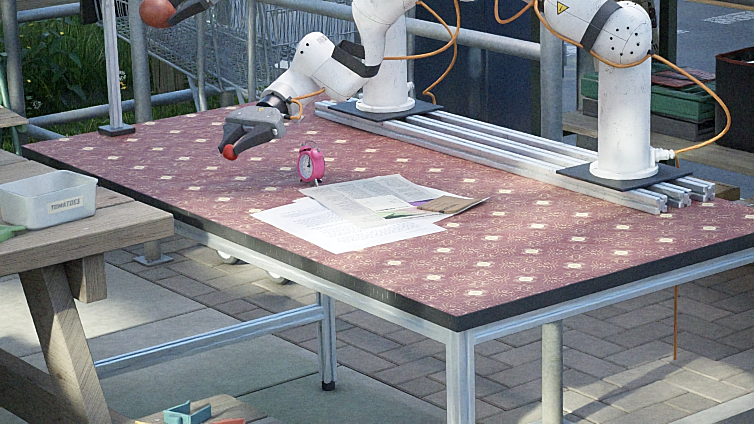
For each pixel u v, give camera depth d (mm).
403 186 3646
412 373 4738
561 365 4326
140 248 5816
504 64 6332
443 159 3838
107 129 4114
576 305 3108
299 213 3494
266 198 3600
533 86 5657
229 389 4670
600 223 3382
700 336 4941
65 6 6211
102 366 4236
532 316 3053
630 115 3498
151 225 3415
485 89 6322
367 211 3490
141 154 3947
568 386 4625
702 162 5244
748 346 4850
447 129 3957
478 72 6333
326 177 3732
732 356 4788
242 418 3241
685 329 4987
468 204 3485
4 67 5786
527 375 4704
